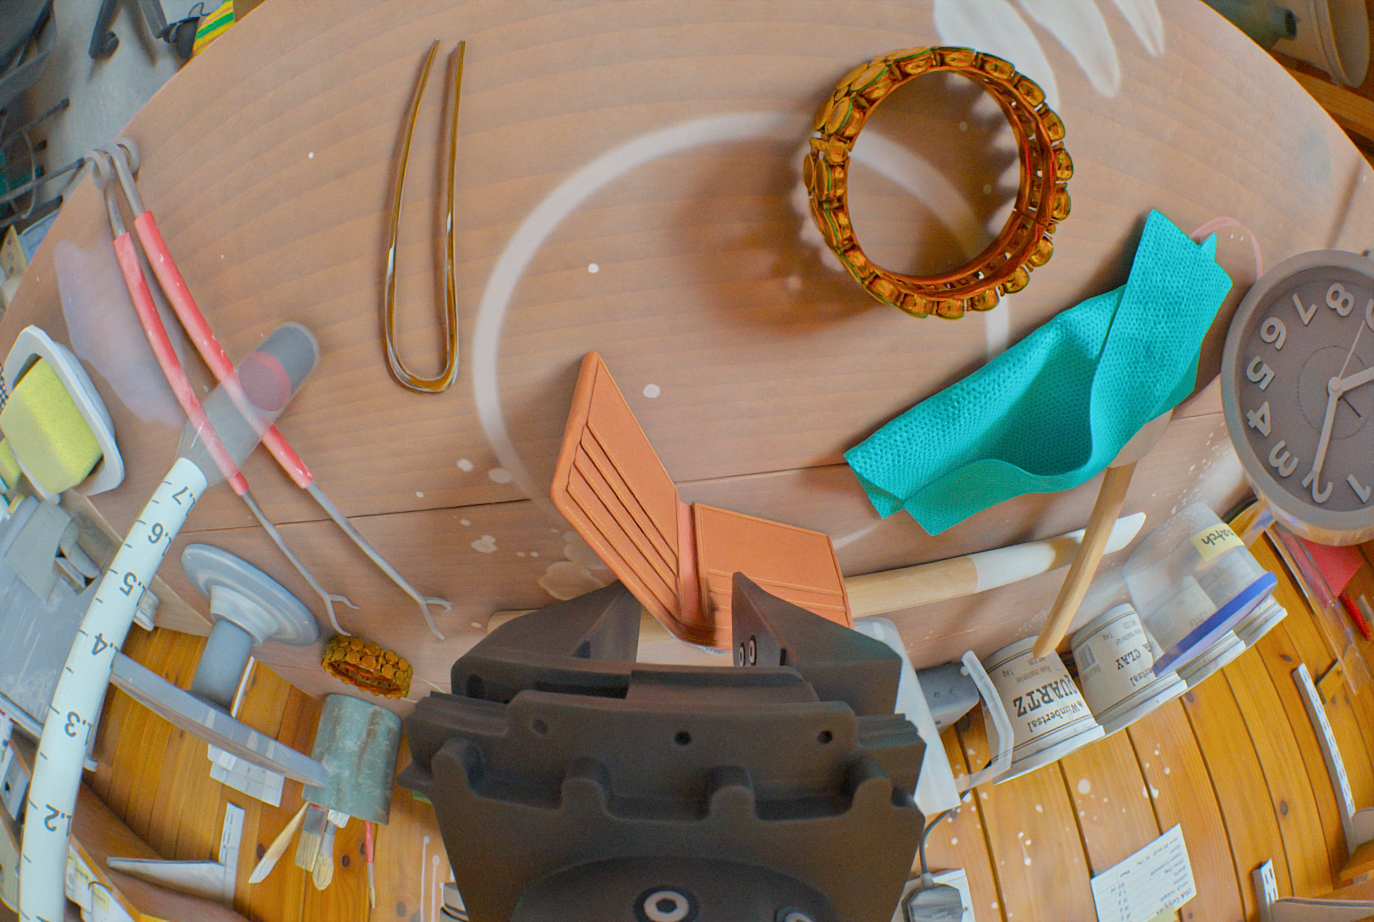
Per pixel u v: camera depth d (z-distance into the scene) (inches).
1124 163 3.90
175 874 6.68
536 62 3.30
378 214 4.03
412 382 5.43
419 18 2.72
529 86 3.46
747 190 4.42
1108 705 12.22
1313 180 2.99
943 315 4.64
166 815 10.85
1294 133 2.58
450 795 2.06
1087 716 11.30
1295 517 3.83
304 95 2.87
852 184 4.39
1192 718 13.66
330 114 3.13
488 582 8.74
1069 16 2.75
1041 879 11.20
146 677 4.13
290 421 5.68
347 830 14.07
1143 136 3.59
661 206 4.47
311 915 10.21
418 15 2.69
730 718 2.34
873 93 3.11
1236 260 4.59
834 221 3.92
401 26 2.72
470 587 8.84
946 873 11.80
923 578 8.92
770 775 2.34
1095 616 14.30
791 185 4.40
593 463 4.66
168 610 17.86
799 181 4.37
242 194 3.35
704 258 4.91
